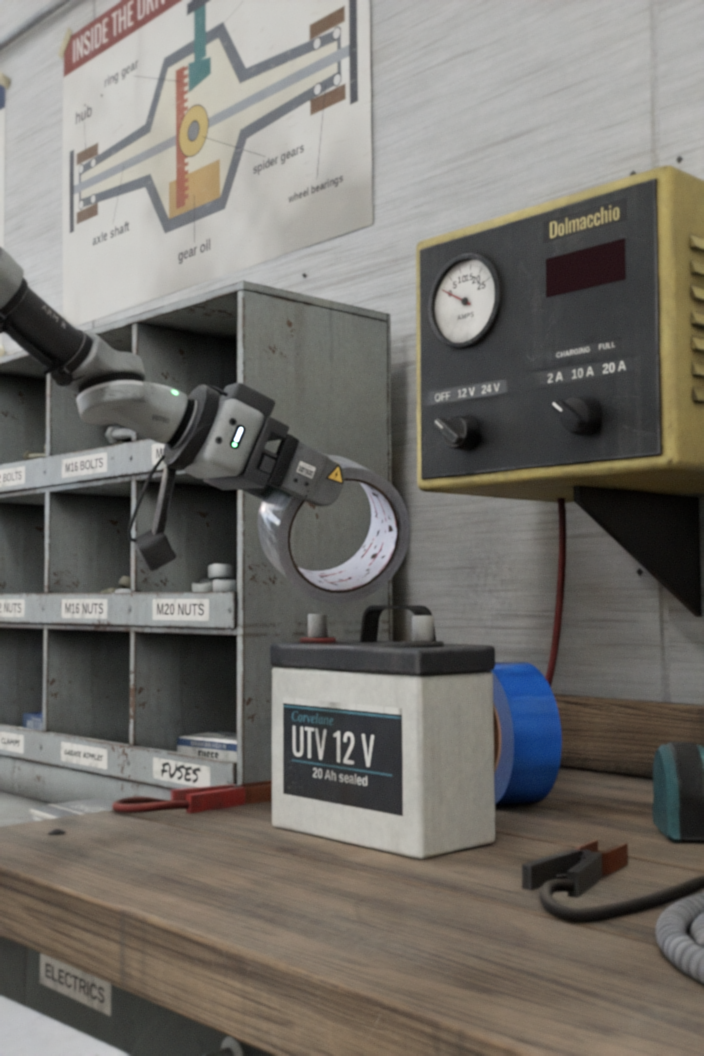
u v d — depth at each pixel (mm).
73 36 2313
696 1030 532
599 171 1394
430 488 1179
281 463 902
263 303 1417
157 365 1582
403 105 1639
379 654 900
